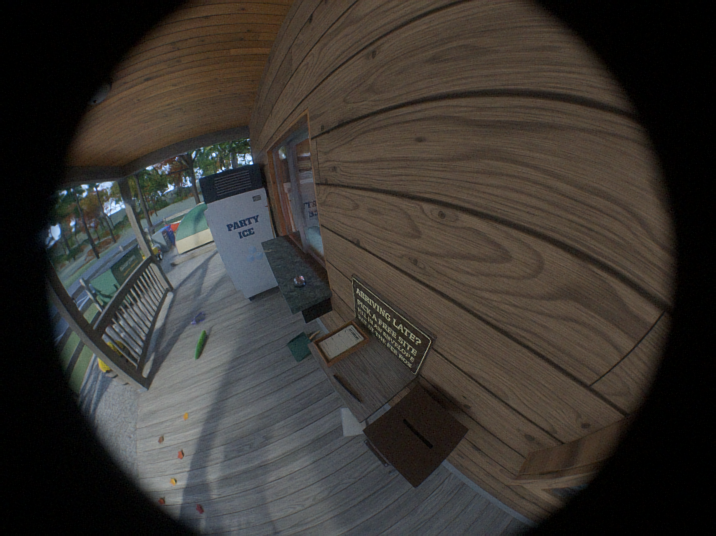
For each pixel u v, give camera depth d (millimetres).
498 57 92
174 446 487
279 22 349
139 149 935
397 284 476
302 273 1172
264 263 2117
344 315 970
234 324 1840
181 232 3412
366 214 478
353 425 977
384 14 139
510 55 79
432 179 279
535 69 69
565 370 145
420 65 179
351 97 334
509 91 114
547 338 177
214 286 2516
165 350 1302
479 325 294
